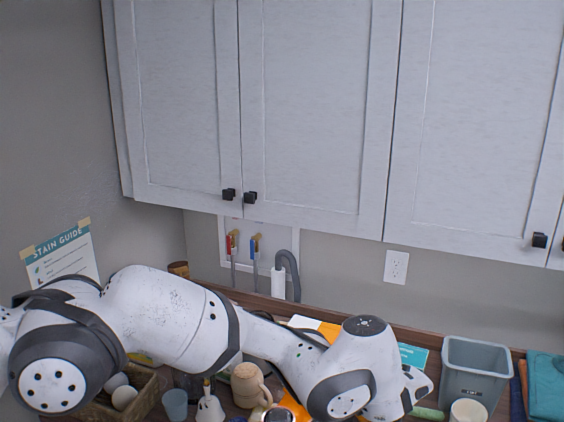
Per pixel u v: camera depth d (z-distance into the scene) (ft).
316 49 2.866
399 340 4.336
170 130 3.552
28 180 3.079
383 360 2.063
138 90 3.501
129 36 3.342
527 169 2.631
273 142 3.240
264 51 3.006
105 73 3.649
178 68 3.312
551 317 3.945
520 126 2.558
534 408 3.047
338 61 2.841
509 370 3.172
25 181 3.055
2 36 2.669
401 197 2.994
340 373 2.010
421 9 2.509
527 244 2.772
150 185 3.816
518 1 2.312
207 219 5.082
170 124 3.530
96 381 1.415
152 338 1.595
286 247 4.790
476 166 2.749
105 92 3.690
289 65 2.977
